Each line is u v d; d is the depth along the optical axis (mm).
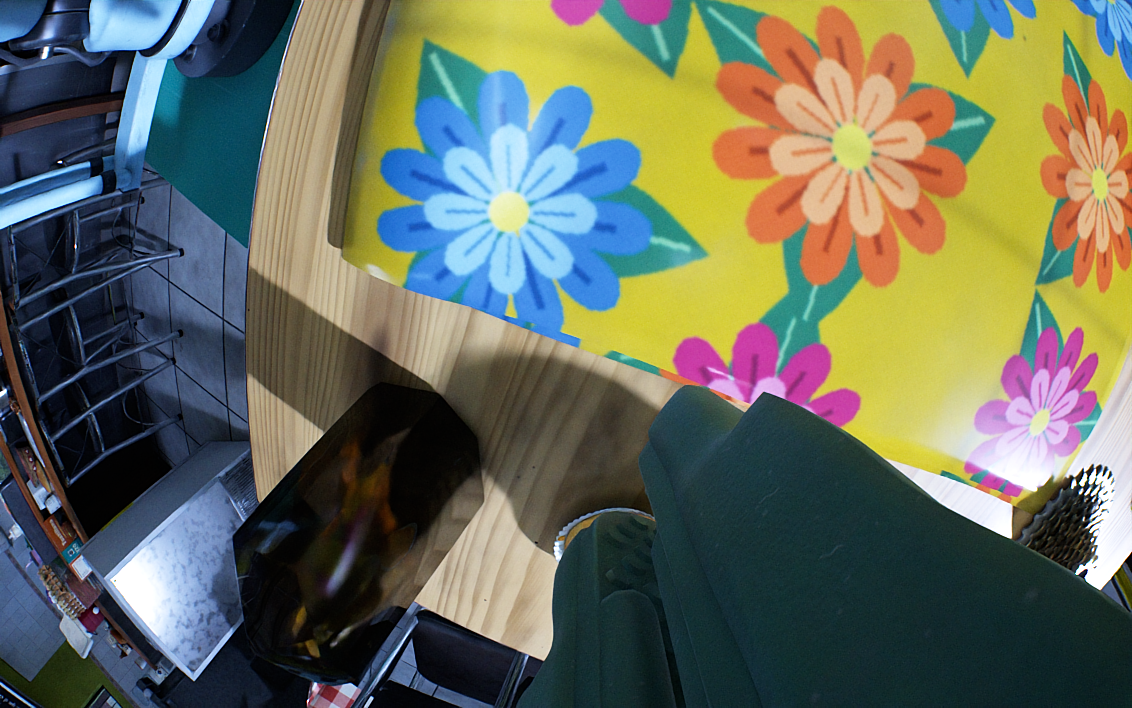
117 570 802
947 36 104
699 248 172
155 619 872
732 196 160
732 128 150
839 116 136
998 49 95
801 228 158
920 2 101
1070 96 84
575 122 162
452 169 173
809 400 184
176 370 1531
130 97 239
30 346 962
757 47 134
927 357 161
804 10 121
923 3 101
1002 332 144
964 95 112
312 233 215
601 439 221
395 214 186
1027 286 132
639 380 204
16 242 758
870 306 161
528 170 173
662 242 174
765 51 134
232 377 1412
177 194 1163
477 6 139
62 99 710
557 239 184
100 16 125
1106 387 125
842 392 179
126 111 246
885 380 171
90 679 2240
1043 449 153
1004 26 88
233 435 1558
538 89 157
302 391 262
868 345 168
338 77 178
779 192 155
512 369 218
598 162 167
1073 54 72
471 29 144
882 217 146
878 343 166
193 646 969
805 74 133
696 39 138
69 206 669
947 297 149
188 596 1027
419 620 890
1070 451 146
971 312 147
